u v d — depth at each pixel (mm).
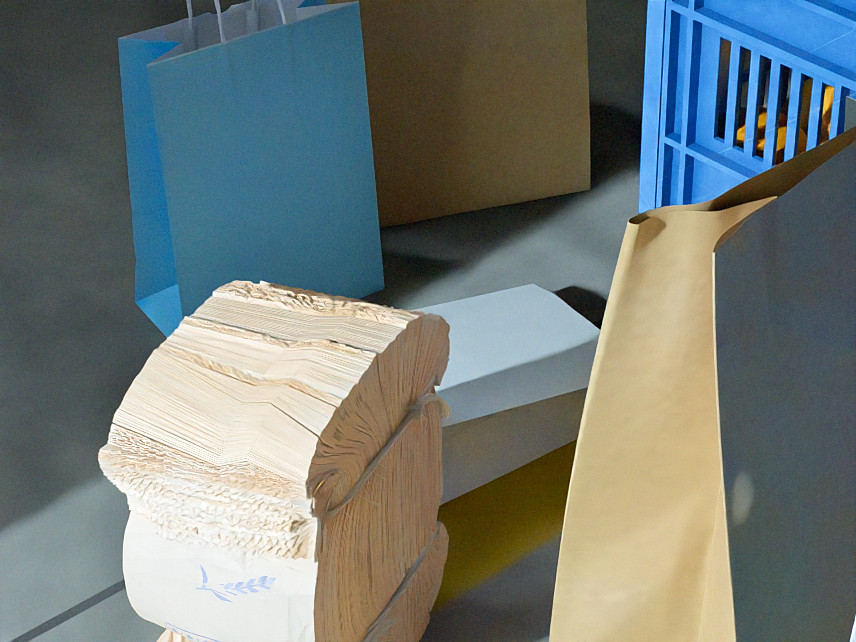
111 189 1568
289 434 975
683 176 1183
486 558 1220
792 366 913
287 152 1361
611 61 1720
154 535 1036
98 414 1341
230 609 1030
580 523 986
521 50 1489
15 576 1215
